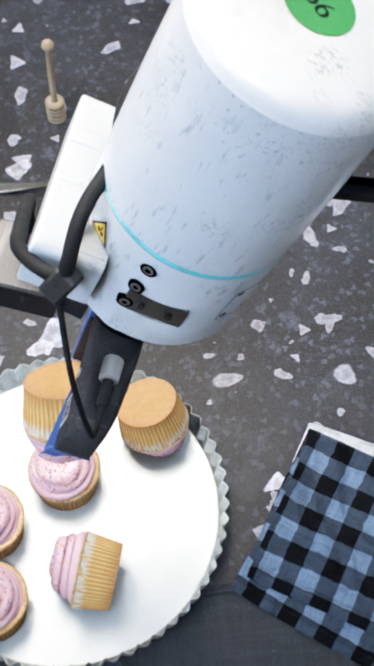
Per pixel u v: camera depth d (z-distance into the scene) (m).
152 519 0.928
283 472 0.952
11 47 1.197
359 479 0.939
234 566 0.910
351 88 0.386
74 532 0.922
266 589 0.895
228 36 0.378
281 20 0.387
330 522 0.921
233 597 0.897
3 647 0.874
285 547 0.909
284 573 0.898
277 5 0.389
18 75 1.177
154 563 0.909
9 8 1.226
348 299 1.040
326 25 0.393
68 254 0.474
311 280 1.050
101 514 0.930
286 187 0.416
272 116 0.382
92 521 0.927
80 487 0.900
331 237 1.075
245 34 0.379
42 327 1.023
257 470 0.953
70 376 0.507
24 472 0.949
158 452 0.929
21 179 1.108
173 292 0.489
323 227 1.081
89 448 0.588
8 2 1.231
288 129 0.385
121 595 0.895
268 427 0.973
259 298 1.040
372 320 1.029
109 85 1.171
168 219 0.449
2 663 0.870
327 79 0.383
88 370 0.571
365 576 0.897
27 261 0.486
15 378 0.982
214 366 1.003
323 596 0.889
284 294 1.042
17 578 0.868
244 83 0.377
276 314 1.031
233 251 0.457
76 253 0.475
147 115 0.427
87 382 0.569
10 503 0.891
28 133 1.137
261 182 0.413
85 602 0.853
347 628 0.881
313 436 0.950
